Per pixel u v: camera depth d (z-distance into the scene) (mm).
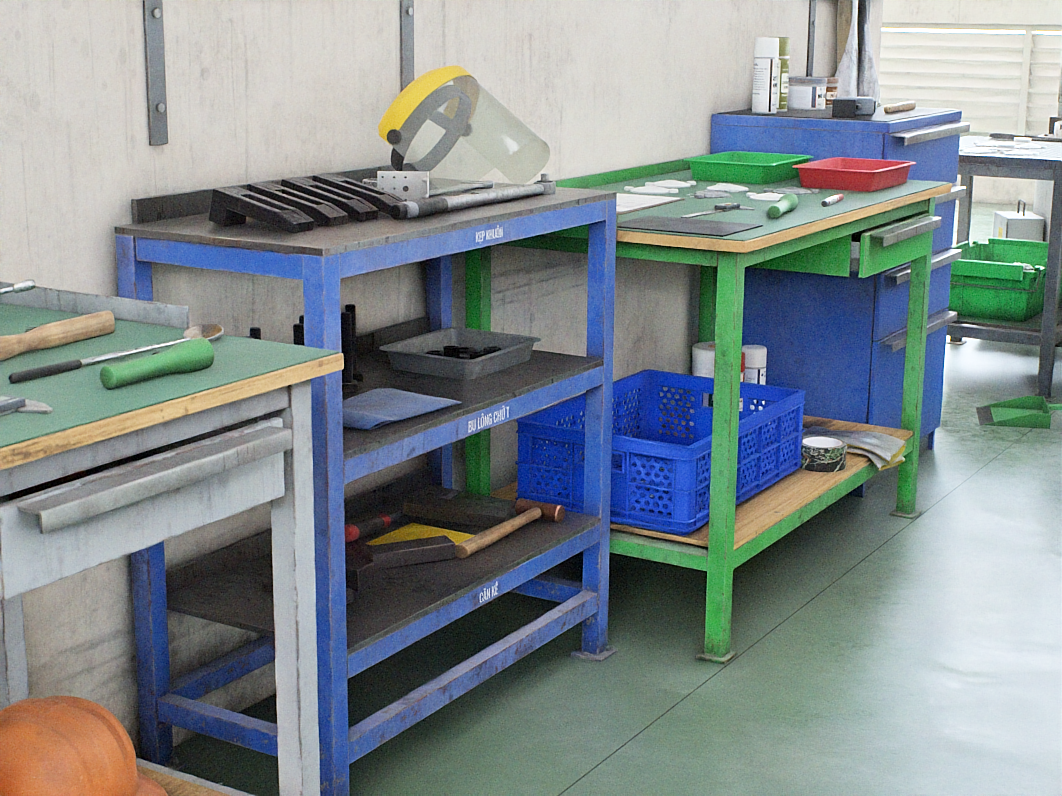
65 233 2597
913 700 3199
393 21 3247
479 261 3492
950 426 5253
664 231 3241
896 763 2934
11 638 2500
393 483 3402
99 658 2781
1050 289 5525
